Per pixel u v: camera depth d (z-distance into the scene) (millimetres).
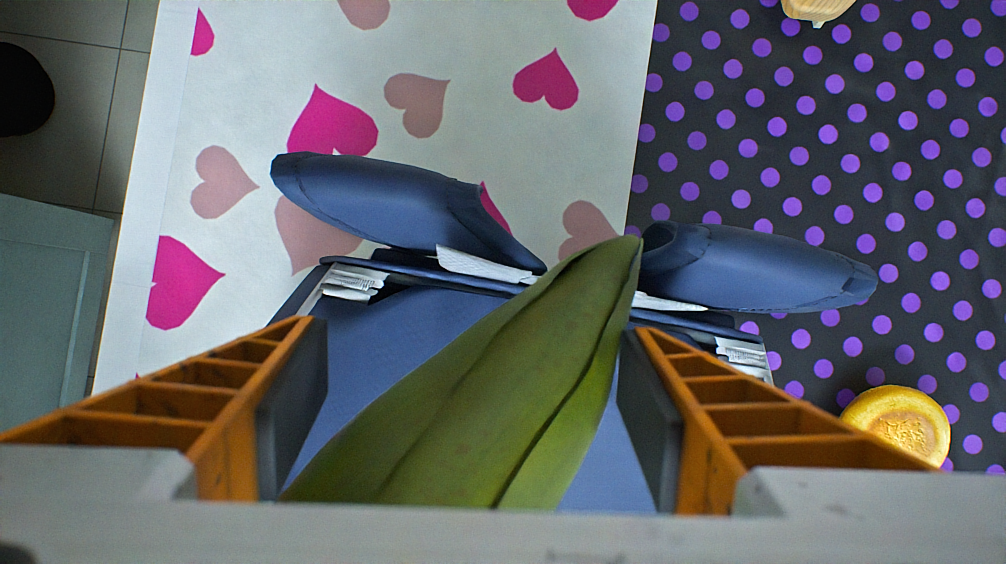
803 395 562
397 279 269
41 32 1449
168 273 566
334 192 232
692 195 568
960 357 563
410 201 226
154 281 566
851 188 569
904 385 562
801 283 230
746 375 99
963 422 561
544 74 573
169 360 563
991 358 563
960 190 569
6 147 1439
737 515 68
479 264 212
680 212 568
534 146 571
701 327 254
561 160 570
